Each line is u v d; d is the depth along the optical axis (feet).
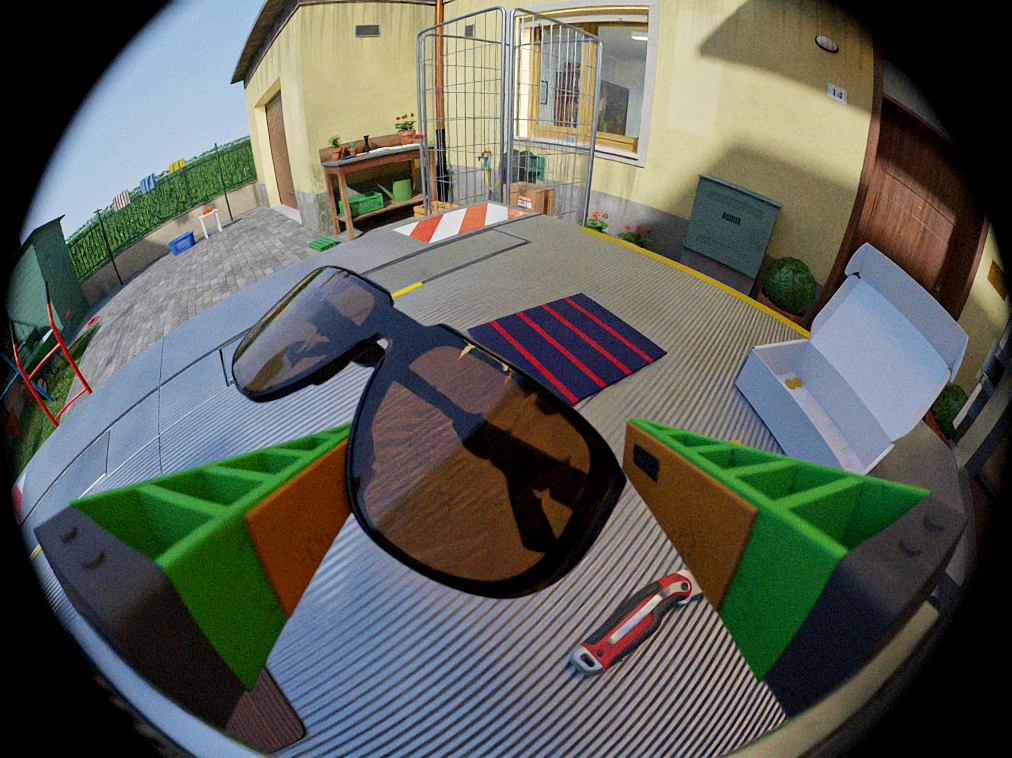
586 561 0.830
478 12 2.995
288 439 1.087
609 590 0.766
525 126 9.721
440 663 0.625
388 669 0.598
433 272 2.017
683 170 6.704
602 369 1.370
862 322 1.003
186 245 12.875
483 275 1.977
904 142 2.148
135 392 1.204
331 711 0.482
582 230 2.651
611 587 0.772
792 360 1.330
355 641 0.640
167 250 13.996
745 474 0.166
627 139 7.873
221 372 1.340
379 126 9.614
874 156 2.865
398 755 0.424
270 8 4.397
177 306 7.816
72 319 7.484
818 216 4.792
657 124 6.410
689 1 3.479
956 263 2.246
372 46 7.241
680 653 0.614
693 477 0.190
